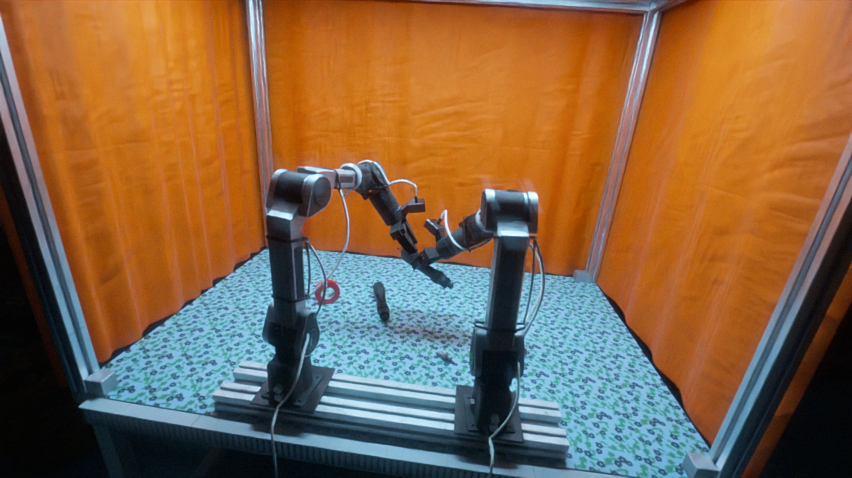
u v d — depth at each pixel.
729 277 0.755
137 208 0.918
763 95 0.713
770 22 0.702
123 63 0.829
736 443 0.627
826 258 0.506
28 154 0.617
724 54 0.841
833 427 1.819
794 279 0.549
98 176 0.794
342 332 1.034
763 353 0.592
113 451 0.835
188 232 1.083
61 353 0.733
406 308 1.175
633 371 0.957
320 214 1.508
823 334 0.558
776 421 0.623
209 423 0.726
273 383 0.715
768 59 0.704
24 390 1.219
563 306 1.252
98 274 0.832
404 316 1.131
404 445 0.711
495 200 0.646
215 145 1.167
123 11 0.810
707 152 0.876
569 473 0.678
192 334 0.978
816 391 2.068
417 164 1.406
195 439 0.729
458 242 0.933
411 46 1.263
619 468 0.690
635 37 1.186
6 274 2.429
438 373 0.904
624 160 1.266
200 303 1.120
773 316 0.580
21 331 1.938
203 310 1.086
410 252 0.976
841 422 1.853
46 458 1.324
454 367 0.929
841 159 0.494
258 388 0.765
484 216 0.655
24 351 1.300
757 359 0.601
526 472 0.675
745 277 0.702
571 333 1.103
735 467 0.650
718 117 0.846
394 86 1.326
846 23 0.548
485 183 1.392
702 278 0.848
